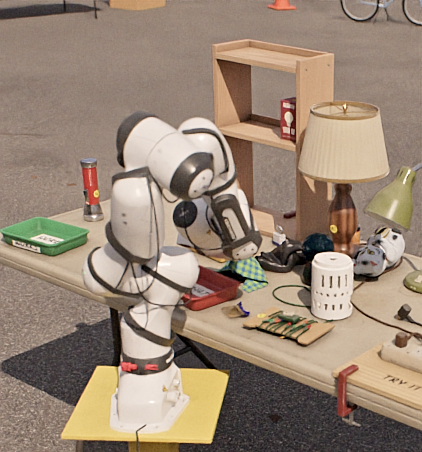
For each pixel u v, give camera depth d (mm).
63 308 4285
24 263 2812
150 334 2258
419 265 2863
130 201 1982
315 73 2792
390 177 6201
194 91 8198
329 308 2485
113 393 2418
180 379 2378
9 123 7060
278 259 2809
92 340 4019
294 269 2802
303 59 2742
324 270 2443
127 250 2092
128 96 7951
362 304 2601
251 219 2345
